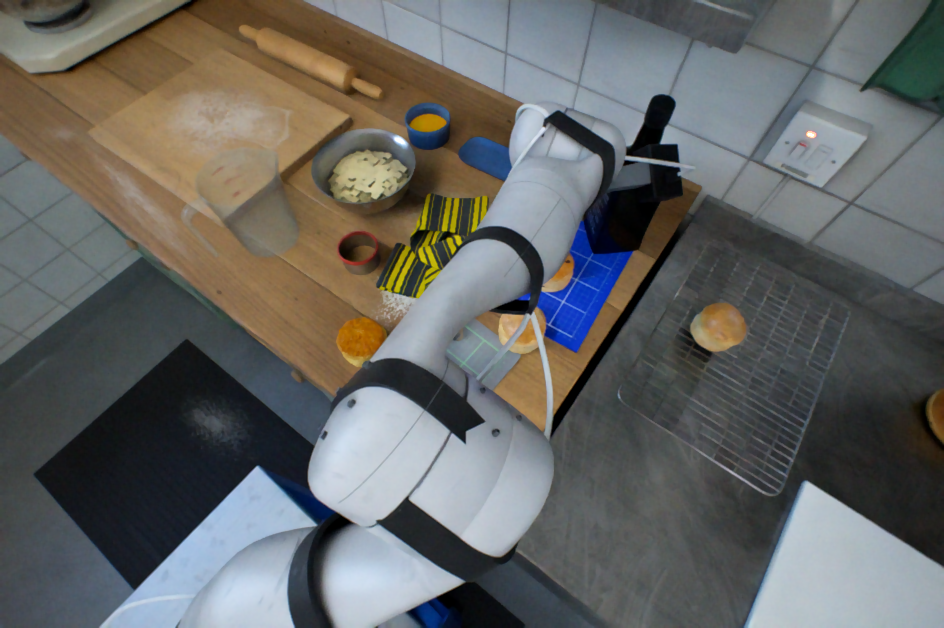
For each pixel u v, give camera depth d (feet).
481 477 0.678
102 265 5.515
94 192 2.892
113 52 3.576
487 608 4.323
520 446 0.733
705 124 2.344
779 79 2.007
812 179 2.114
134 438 5.087
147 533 4.631
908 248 2.188
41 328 5.321
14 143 3.106
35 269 4.948
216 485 4.849
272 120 3.088
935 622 1.783
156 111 3.133
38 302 5.147
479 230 1.015
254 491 2.531
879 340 2.397
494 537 0.687
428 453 0.652
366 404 0.672
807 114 1.947
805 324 2.442
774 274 2.592
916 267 2.228
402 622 2.244
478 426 0.703
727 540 1.955
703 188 2.613
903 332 2.419
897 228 2.153
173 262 2.638
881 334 2.413
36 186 4.566
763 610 1.803
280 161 2.908
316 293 2.538
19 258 4.772
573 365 2.335
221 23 3.758
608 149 1.258
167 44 3.624
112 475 4.902
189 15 3.813
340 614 0.862
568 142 1.314
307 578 0.878
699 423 2.192
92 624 4.282
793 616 1.793
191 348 5.601
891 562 1.880
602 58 2.420
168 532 4.640
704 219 2.703
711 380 2.295
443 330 0.778
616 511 2.010
